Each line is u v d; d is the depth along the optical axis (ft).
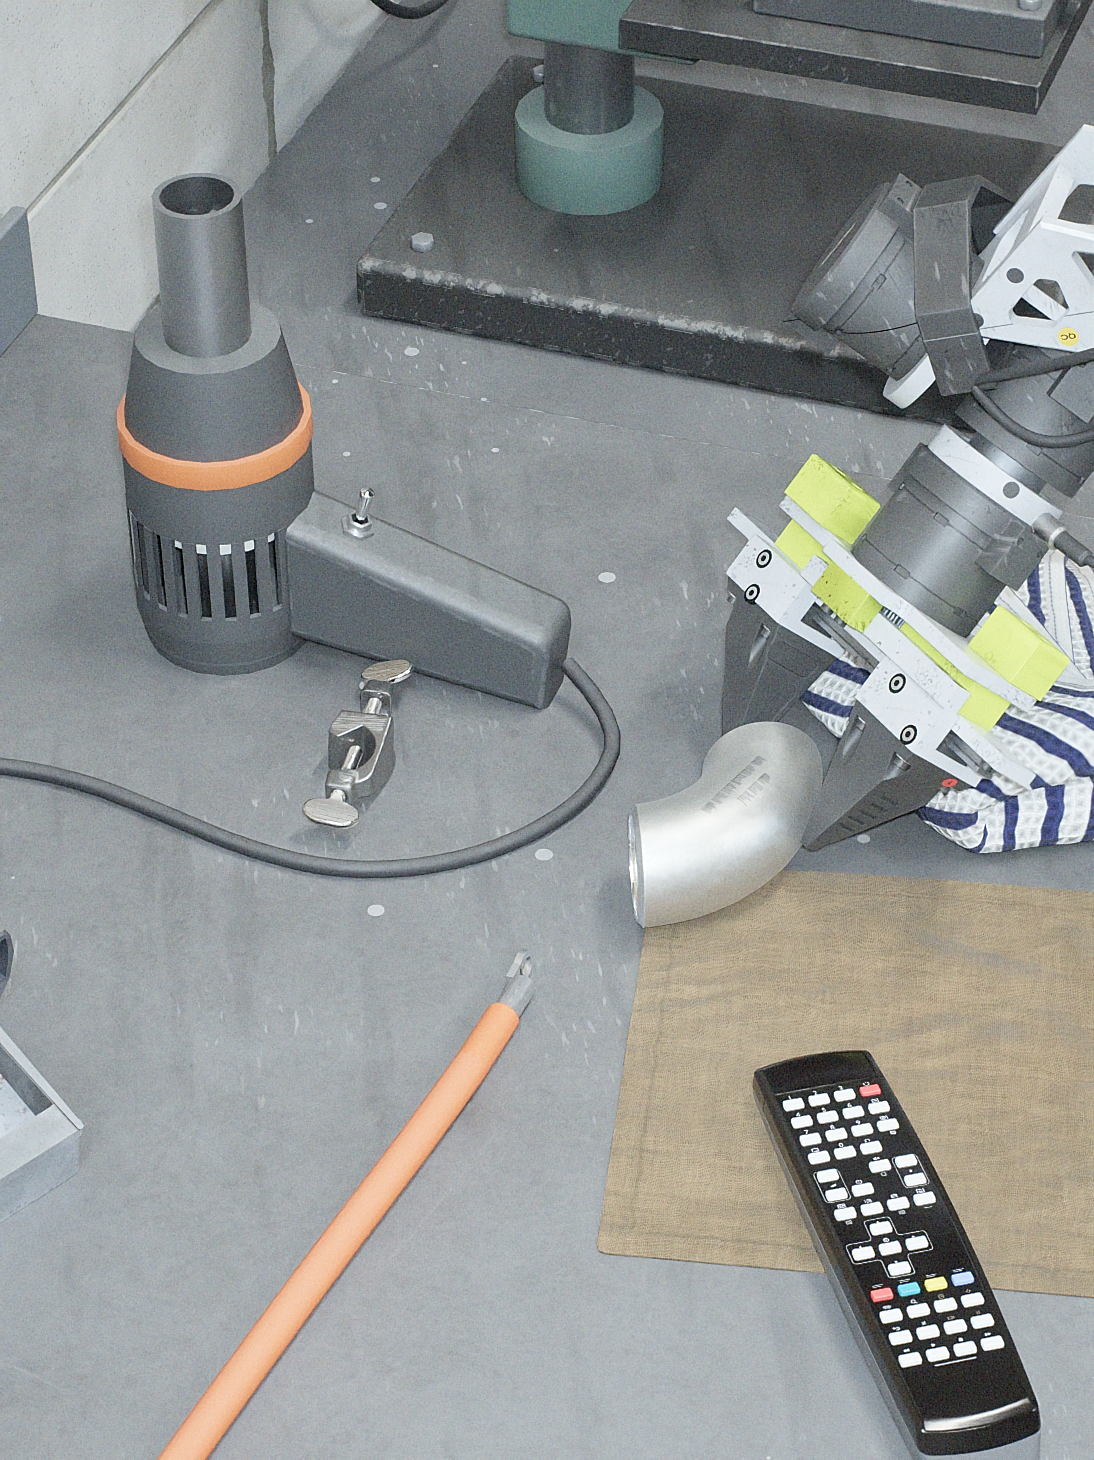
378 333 6.201
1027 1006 4.512
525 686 4.942
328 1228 4.182
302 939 4.622
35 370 5.646
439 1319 4.123
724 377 6.052
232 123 6.487
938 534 4.538
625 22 5.774
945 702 4.438
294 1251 4.205
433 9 6.903
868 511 4.711
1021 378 4.513
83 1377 4.060
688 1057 4.445
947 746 4.482
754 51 5.726
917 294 4.419
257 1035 4.486
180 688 5.024
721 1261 4.185
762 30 5.738
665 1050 4.456
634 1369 4.064
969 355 4.421
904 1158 4.214
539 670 4.922
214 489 4.825
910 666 4.500
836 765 4.586
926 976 4.554
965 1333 4.005
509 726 4.954
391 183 6.589
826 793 4.601
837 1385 4.044
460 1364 4.071
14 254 5.640
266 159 6.682
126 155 6.069
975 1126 4.351
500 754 4.907
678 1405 4.023
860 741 4.546
